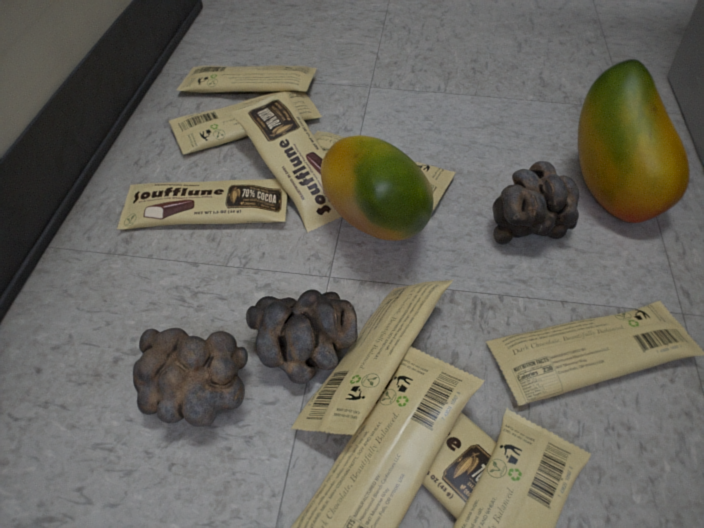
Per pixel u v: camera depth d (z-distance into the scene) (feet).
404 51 2.605
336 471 1.311
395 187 1.485
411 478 1.270
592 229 1.891
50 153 1.821
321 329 1.453
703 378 1.534
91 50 1.988
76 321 1.657
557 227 1.801
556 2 2.930
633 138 1.718
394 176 1.498
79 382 1.530
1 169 1.605
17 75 1.644
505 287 1.737
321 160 1.971
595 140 1.808
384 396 1.397
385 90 2.404
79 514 1.309
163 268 1.785
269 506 1.325
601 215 1.933
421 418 1.332
